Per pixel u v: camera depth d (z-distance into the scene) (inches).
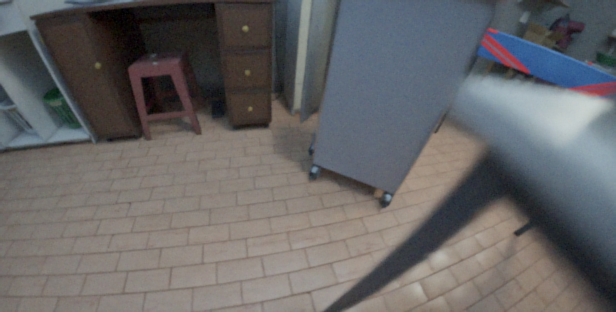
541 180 2.87
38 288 19.41
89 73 31.68
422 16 18.95
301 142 49.90
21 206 27.41
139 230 28.95
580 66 31.68
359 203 37.73
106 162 38.64
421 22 19.33
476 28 17.26
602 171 2.04
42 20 23.58
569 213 3.03
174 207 33.08
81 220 28.23
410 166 30.66
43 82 36.91
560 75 34.79
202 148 45.12
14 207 26.91
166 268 25.51
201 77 58.74
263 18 34.70
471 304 24.49
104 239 26.73
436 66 21.24
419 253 7.32
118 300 21.19
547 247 3.40
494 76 87.13
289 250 29.97
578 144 2.54
